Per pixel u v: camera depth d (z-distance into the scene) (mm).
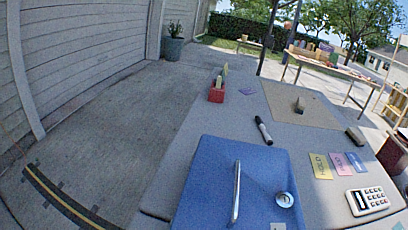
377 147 1708
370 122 2446
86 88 1616
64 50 1152
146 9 2579
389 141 1270
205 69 3176
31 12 622
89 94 1578
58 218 402
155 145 1240
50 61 992
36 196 407
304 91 950
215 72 930
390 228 175
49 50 952
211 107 588
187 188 199
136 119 1461
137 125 1391
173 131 1453
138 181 896
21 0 472
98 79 1828
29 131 673
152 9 2678
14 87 517
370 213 235
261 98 740
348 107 2916
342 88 4220
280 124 571
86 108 1354
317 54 2517
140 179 916
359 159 430
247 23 7349
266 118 592
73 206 525
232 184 220
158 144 1260
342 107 2844
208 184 213
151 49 2990
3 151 358
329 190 317
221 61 3918
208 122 505
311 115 679
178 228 142
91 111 1344
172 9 3211
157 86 2165
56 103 1140
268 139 459
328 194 306
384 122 2575
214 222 160
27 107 641
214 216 167
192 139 421
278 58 5871
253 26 7354
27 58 705
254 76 1006
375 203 244
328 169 384
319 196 301
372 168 390
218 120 525
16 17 410
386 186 309
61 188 577
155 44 2945
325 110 757
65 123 1064
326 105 821
